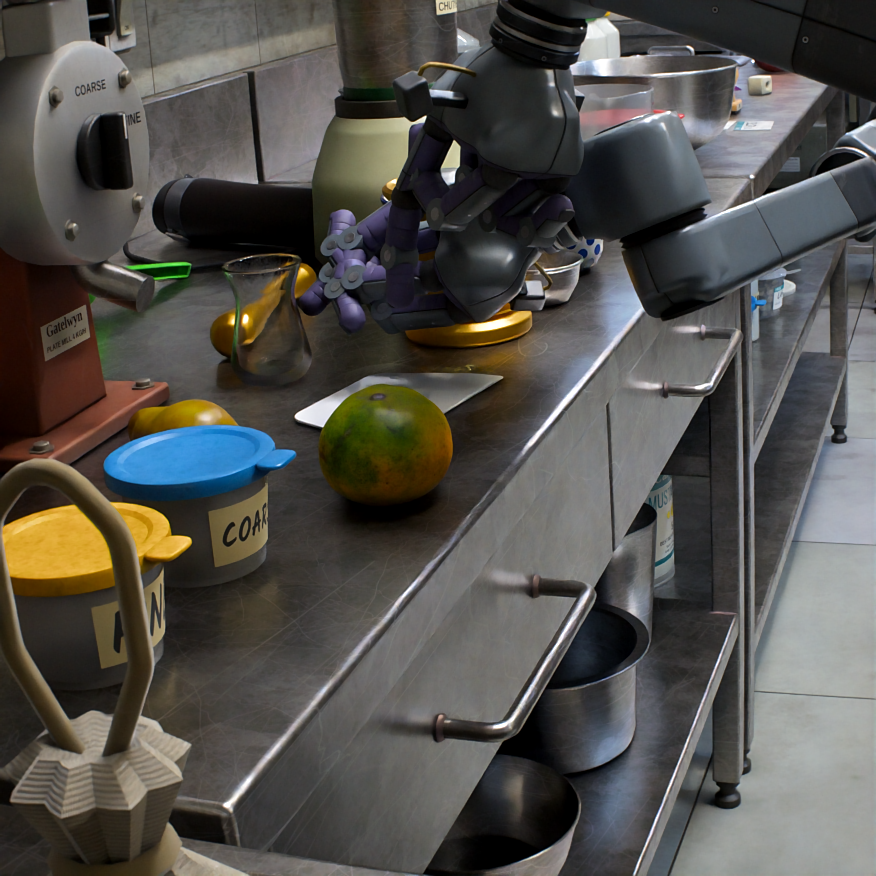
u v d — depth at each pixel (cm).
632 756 168.3
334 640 75.8
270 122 210.2
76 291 108.4
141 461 84.0
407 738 85.4
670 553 234.2
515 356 120.3
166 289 151.7
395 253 106.5
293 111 217.1
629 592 187.0
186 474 81.6
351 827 78.1
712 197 176.1
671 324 150.0
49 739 33.5
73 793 31.9
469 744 95.8
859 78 77.5
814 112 252.2
